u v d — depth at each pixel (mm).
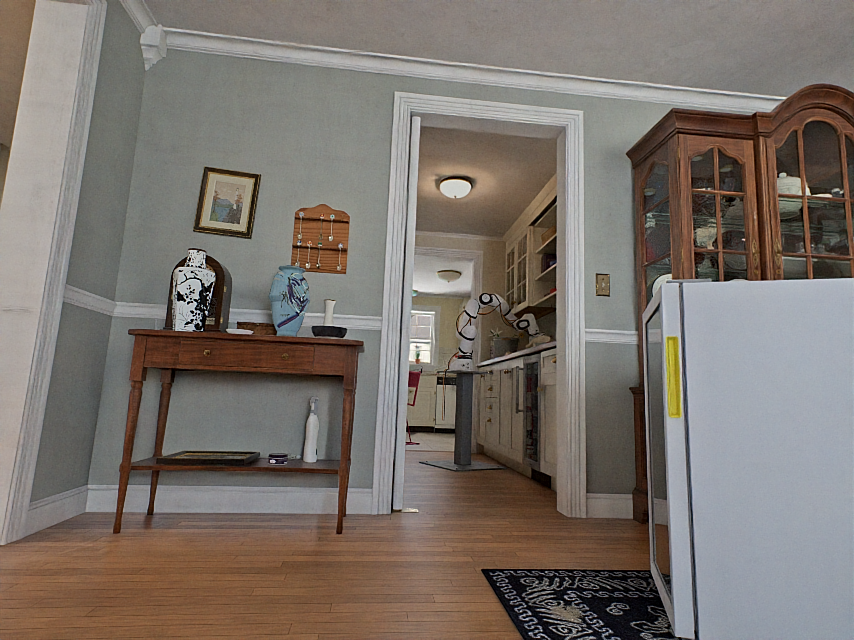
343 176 2591
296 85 2636
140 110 2520
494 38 2502
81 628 1162
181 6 2386
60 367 1997
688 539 1211
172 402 2331
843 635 1102
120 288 2381
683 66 2659
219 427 2338
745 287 1263
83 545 1755
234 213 2483
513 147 3560
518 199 4472
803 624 1124
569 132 2766
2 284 1857
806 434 1178
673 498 1234
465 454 4126
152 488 2202
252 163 2546
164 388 2264
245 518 2187
